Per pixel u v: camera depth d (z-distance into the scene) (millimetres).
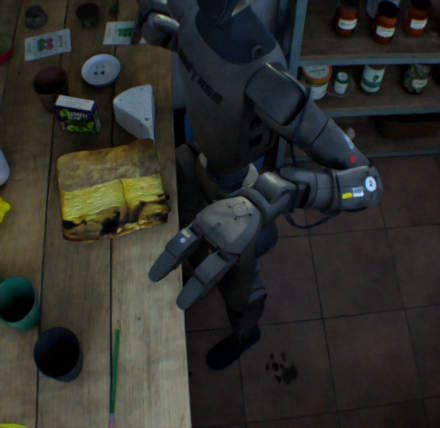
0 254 1028
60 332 903
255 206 804
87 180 924
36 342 879
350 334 1857
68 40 1296
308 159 2111
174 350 944
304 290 1934
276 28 1865
